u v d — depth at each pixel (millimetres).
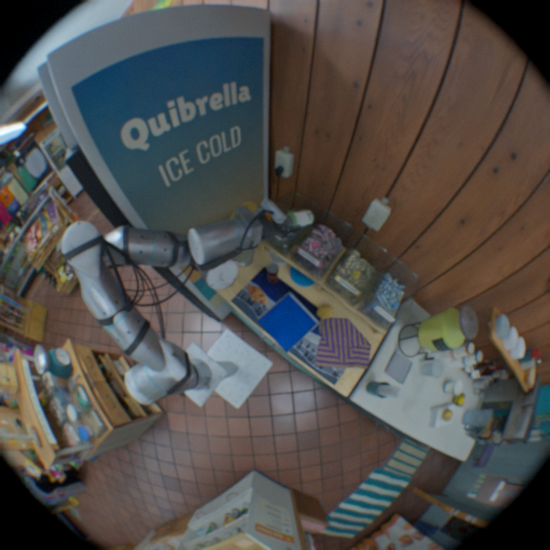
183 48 209
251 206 987
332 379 756
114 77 154
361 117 445
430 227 544
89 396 628
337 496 894
